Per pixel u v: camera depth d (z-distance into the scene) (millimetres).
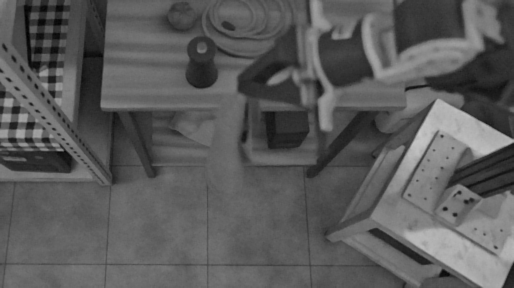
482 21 383
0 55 740
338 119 1723
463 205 1138
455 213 1128
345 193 1643
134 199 1651
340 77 443
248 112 642
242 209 1633
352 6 1019
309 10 490
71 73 1206
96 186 1667
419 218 1147
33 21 1251
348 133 1190
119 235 1615
